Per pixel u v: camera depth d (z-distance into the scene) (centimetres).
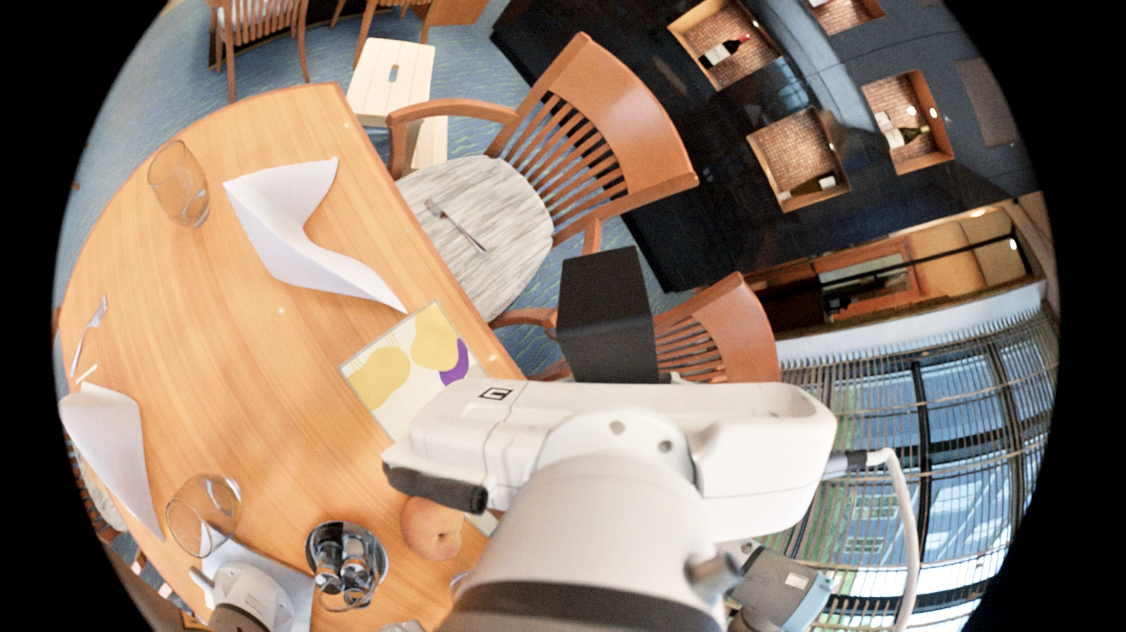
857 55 46.1
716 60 96.9
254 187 15.9
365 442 32.6
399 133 53.3
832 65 58.5
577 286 16.7
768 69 80.4
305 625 18.1
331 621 21.5
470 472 11.2
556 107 163.4
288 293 29.4
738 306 73.6
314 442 28.7
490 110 65.0
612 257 17.7
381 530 30.8
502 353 45.8
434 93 124.2
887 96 53.6
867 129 64.5
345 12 86.9
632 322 13.9
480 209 76.2
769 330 74.7
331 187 33.7
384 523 31.3
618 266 16.9
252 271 26.4
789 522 8.6
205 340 21.2
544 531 5.3
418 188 67.3
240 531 18.6
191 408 18.4
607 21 106.7
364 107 58.7
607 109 65.4
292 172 22.2
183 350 18.7
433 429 12.0
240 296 25.1
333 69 91.7
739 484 8.8
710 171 130.6
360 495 30.5
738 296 71.2
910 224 68.8
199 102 45.2
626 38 108.9
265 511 22.1
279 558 21.0
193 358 19.7
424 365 38.7
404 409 36.2
